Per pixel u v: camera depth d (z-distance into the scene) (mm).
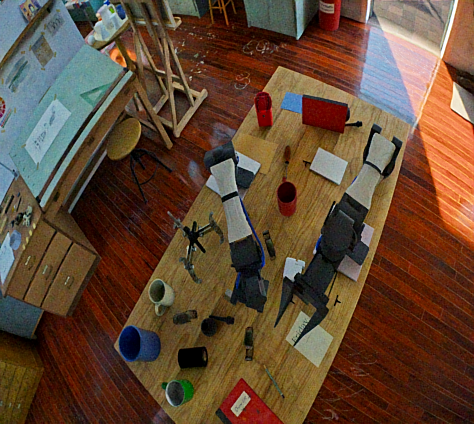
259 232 1038
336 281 899
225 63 2655
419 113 1923
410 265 1511
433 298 1387
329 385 1372
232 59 2658
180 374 888
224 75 2578
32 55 1492
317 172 1073
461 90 1903
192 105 2383
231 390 833
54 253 1579
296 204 1013
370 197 529
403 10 2523
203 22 3127
